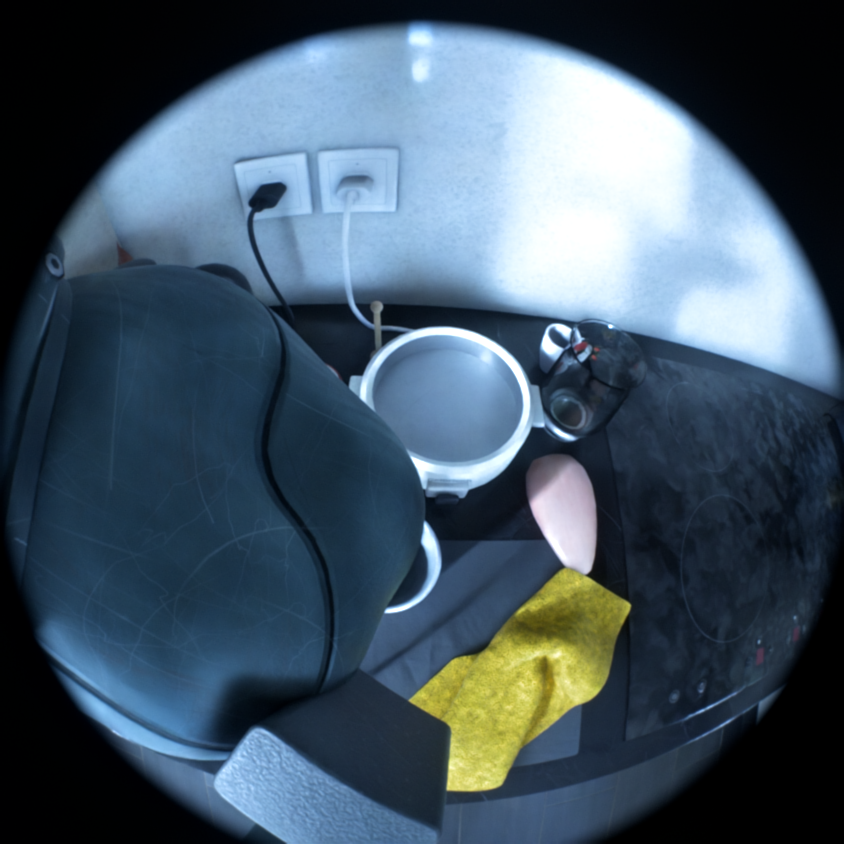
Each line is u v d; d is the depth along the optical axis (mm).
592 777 274
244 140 266
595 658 311
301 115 252
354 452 52
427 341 428
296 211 359
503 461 363
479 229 400
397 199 363
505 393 424
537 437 444
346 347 480
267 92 217
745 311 441
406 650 337
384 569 51
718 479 435
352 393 63
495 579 372
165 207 318
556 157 297
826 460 481
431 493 380
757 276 368
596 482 425
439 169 326
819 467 469
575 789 893
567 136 270
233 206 345
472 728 285
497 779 268
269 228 385
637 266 419
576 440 446
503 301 508
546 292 486
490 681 302
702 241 351
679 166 263
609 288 464
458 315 516
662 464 438
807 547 394
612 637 343
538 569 379
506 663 308
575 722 307
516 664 310
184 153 258
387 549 52
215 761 258
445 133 284
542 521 383
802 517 418
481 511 403
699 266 391
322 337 486
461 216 384
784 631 334
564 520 377
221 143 261
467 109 256
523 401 391
